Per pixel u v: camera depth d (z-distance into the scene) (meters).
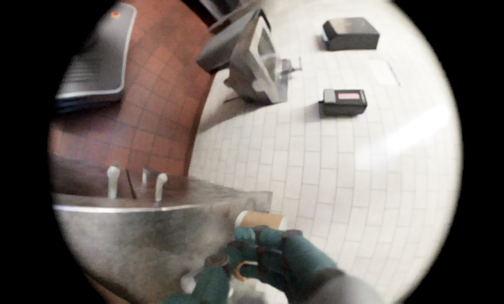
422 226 0.165
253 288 0.390
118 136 0.491
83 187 0.088
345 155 0.422
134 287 0.057
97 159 0.373
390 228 0.255
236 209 0.265
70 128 0.201
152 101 0.672
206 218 0.185
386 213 0.282
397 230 0.234
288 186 0.523
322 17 0.580
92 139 0.337
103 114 0.380
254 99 0.663
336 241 0.362
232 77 0.502
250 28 0.376
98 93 0.234
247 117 0.729
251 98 0.665
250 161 0.651
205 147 0.883
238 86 0.573
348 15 0.449
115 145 0.478
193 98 1.004
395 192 0.278
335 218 0.391
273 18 0.919
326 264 0.054
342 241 0.349
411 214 0.214
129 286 0.052
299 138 0.541
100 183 0.140
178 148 0.927
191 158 0.956
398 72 0.289
